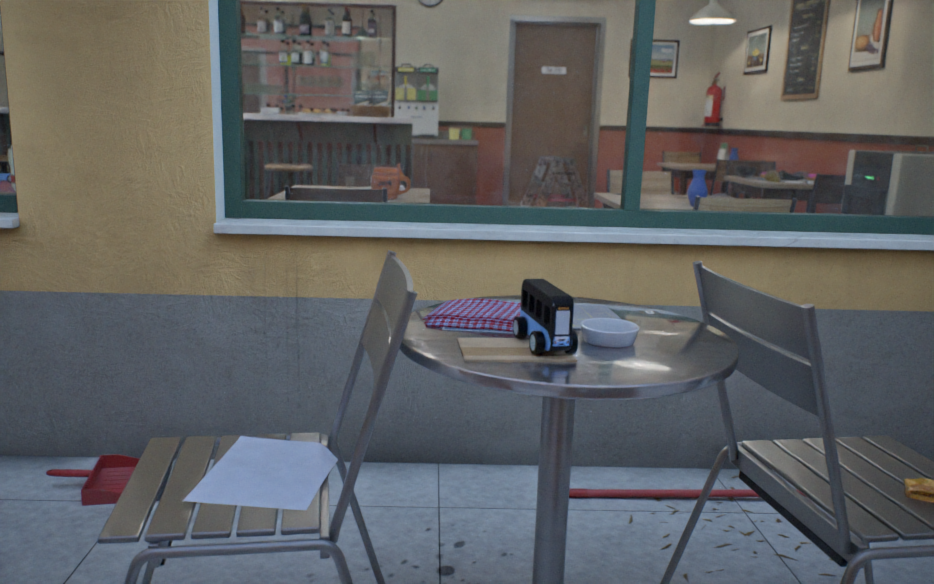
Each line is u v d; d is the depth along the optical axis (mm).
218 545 1244
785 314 1264
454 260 2468
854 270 2489
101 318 2494
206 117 2368
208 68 2338
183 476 1448
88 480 2340
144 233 2439
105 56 2327
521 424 2586
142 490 1391
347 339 2518
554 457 1453
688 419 2588
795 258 2479
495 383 1174
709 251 2471
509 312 1479
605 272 2481
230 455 1540
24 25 2306
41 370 2528
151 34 2316
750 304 1360
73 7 2297
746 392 2571
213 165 2398
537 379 1162
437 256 2465
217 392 2551
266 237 2446
